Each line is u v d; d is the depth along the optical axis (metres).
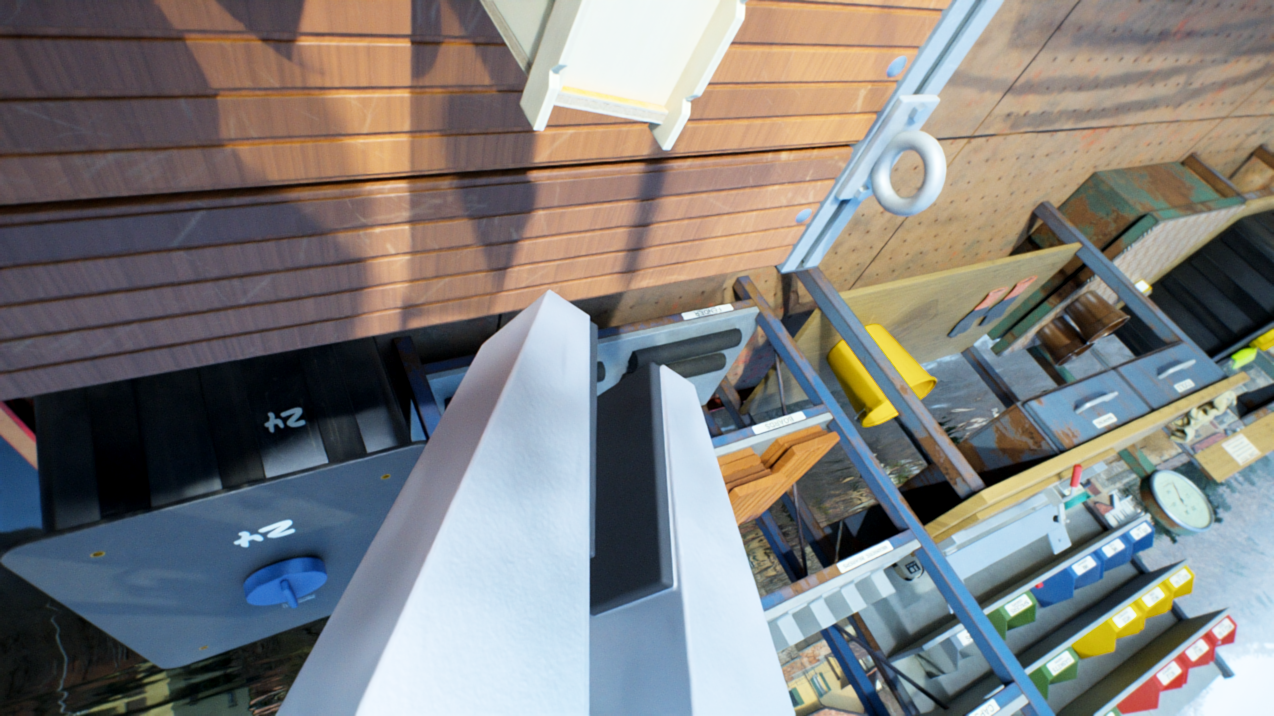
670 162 0.471
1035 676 1.852
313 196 0.367
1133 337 2.970
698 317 1.723
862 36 0.443
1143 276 2.680
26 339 0.363
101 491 0.930
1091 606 2.222
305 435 1.062
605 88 0.219
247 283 0.395
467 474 0.055
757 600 0.078
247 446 1.021
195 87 0.293
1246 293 2.585
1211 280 2.672
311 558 1.233
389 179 0.386
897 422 2.673
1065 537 1.921
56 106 0.276
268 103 0.312
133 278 0.359
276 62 0.299
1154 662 1.971
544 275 0.511
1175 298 2.799
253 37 0.288
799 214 0.595
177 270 0.367
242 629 1.402
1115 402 1.778
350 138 0.347
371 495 1.141
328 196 0.371
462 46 0.330
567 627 0.055
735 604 0.075
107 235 0.332
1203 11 1.745
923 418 1.561
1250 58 2.103
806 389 1.715
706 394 2.153
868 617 1.972
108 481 0.940
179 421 1.021
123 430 0.985
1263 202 2.513
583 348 0.077
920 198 0.532
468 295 0.492
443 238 0.433
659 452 0.079
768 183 0.536
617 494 0.081
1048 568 2.132
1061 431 1.651
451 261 0.454
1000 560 2.228
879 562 1.449
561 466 0.064
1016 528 1.844
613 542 0.078
